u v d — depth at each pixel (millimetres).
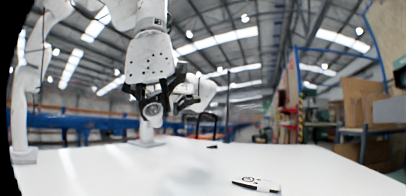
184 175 385
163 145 800
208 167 482
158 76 211
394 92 593
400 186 113
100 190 178
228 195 285
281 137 3564
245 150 810
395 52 482
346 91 802
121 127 2167
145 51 202
